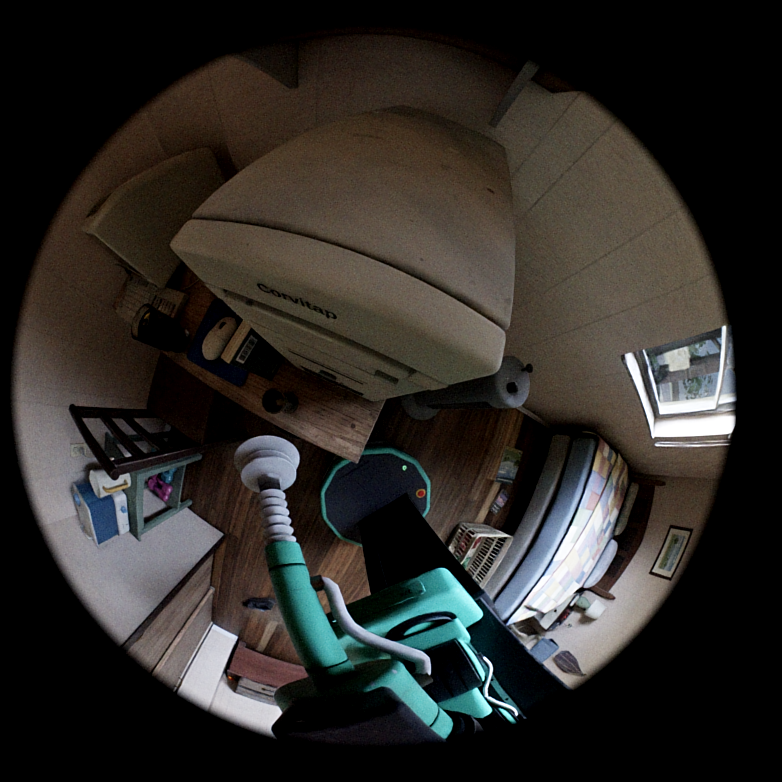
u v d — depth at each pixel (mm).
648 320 190
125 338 474
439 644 142
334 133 81
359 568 1058
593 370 522
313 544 1042
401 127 94
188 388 628
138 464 294
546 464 1070
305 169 71
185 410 617
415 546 548
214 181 285
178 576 413
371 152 80
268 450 109
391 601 221
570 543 640
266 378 382
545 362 694
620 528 681
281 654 760
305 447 1112
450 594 204
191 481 965
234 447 1048
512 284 78
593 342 425
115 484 321
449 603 198
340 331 101
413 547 546
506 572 844
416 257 71
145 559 333
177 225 267
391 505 885
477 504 1209
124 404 547
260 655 640
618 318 283
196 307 398
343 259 67
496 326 73
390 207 73
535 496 1026
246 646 704
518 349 735
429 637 163
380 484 901
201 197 283
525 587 635
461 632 153
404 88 92
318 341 125
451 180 84
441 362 86
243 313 143
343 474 884
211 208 62
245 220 65
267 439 112
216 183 297
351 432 423
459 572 364
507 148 147
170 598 268
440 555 456
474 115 111
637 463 776
